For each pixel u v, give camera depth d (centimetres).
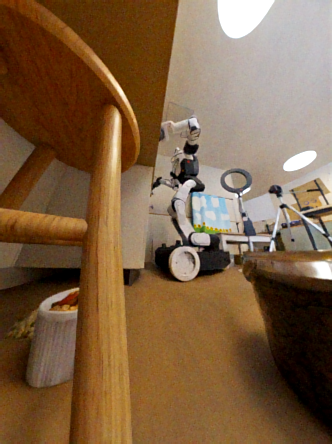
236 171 109.3
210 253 76.0
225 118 170.4
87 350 5.2
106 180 10.2
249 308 28.4
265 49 105.5
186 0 83.8
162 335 19.1
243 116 166.2
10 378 11.2
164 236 184.4
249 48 105.6
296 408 9.4
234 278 62.2
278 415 9.0
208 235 97.2
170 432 8.2
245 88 135.2
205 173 264.2
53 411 9.0
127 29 25.1
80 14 23.1
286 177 302.7
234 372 12.8
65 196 52.1
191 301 33.4
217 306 30.0
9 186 20.2
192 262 63.5
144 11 22.9
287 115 160.9
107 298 6.5
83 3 21.9
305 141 198.9
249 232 83.8
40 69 13.3
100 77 14.3
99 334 5.5
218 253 79.2
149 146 58.0
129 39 26.5
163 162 240.3
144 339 18.1
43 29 10.7
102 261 7.2
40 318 12.5
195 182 119.7
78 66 13.2
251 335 18.8
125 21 24.1
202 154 241.1
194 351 15.9
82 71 13.7
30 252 41.3
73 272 68.0
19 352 14.3
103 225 8.3
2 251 34.9
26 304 26.9
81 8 22.5
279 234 337.0
